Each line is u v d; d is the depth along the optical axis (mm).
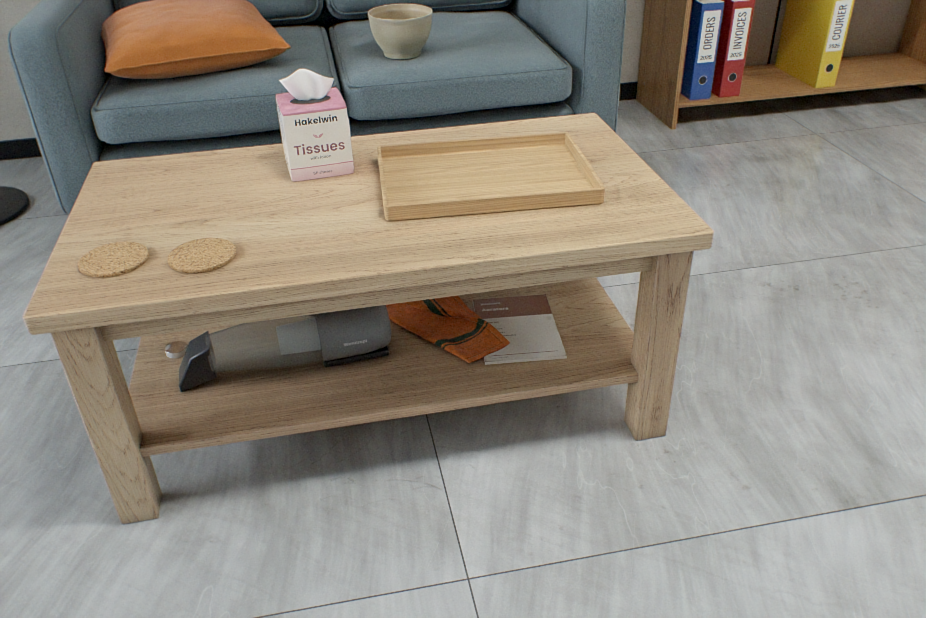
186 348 1496
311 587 1221
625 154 1488
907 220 2153
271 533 1312
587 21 1963
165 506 1368
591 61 2010
